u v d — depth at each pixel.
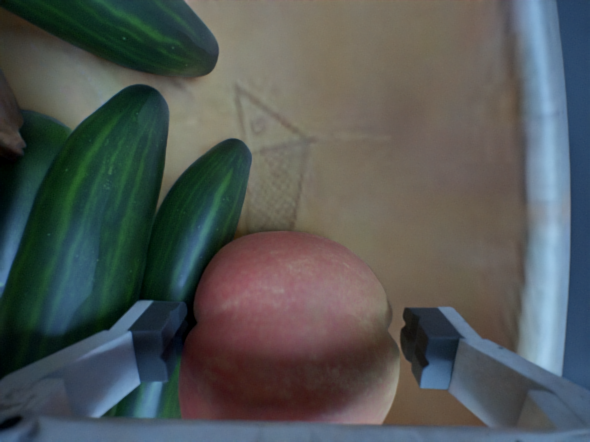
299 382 0.068
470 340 0.074
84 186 0.094
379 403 0.078
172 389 0.109
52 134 0.112
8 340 0.078
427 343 0.076
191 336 0.083
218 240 0.122
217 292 0.085
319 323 0.076
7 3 0.077
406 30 0.111
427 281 0.131
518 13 0.087
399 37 0.114
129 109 0.111
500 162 0.105
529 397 0.057
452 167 0.119
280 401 0.067
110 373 0.072
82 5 0.080
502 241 0.109
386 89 0.126
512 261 0.106
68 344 0.083
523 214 0.102
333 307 0.081
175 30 0.102
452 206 0.122
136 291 0.103
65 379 0.063
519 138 0.099
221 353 0.073
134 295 0.101
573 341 0.208
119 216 0.099
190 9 0.112
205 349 0.075
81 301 0.087
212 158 0.133
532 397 0.056
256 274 0.083
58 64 0.133
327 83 0.139
